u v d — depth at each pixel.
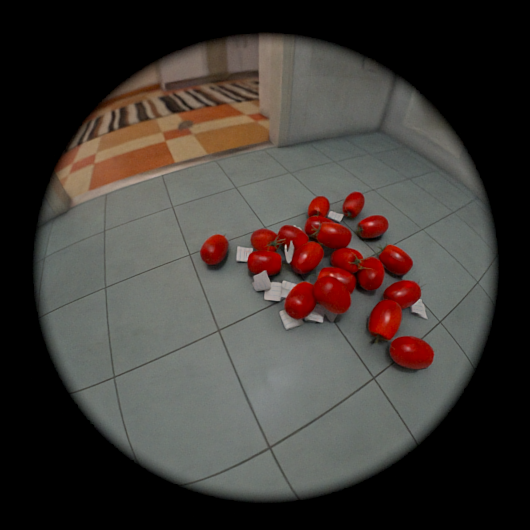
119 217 0.549
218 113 1.068
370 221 0.470
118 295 0.405
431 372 0.320
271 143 0.810
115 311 0.384
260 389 0.313
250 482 0.237
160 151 0.790
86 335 0.352
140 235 0.506
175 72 1.431
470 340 0.348
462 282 0.430
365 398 0.302
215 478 0.238
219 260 0.425
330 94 0.711
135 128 0.983
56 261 0.456
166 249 0.479
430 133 0.741
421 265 0.458
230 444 0.267
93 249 0.479
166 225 0.527
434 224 0.546
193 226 0.525
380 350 0.347
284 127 0.738
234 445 0.266
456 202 0.622
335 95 0.722
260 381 0.320
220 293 0.412
